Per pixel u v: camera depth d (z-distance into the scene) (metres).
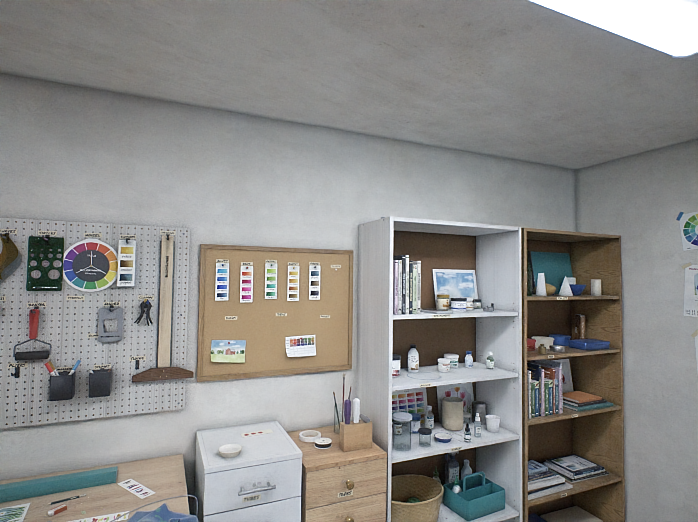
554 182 2.828
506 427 2.261
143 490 1.510
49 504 1.407
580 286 2.536
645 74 1.562
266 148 2.030
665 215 2.386
